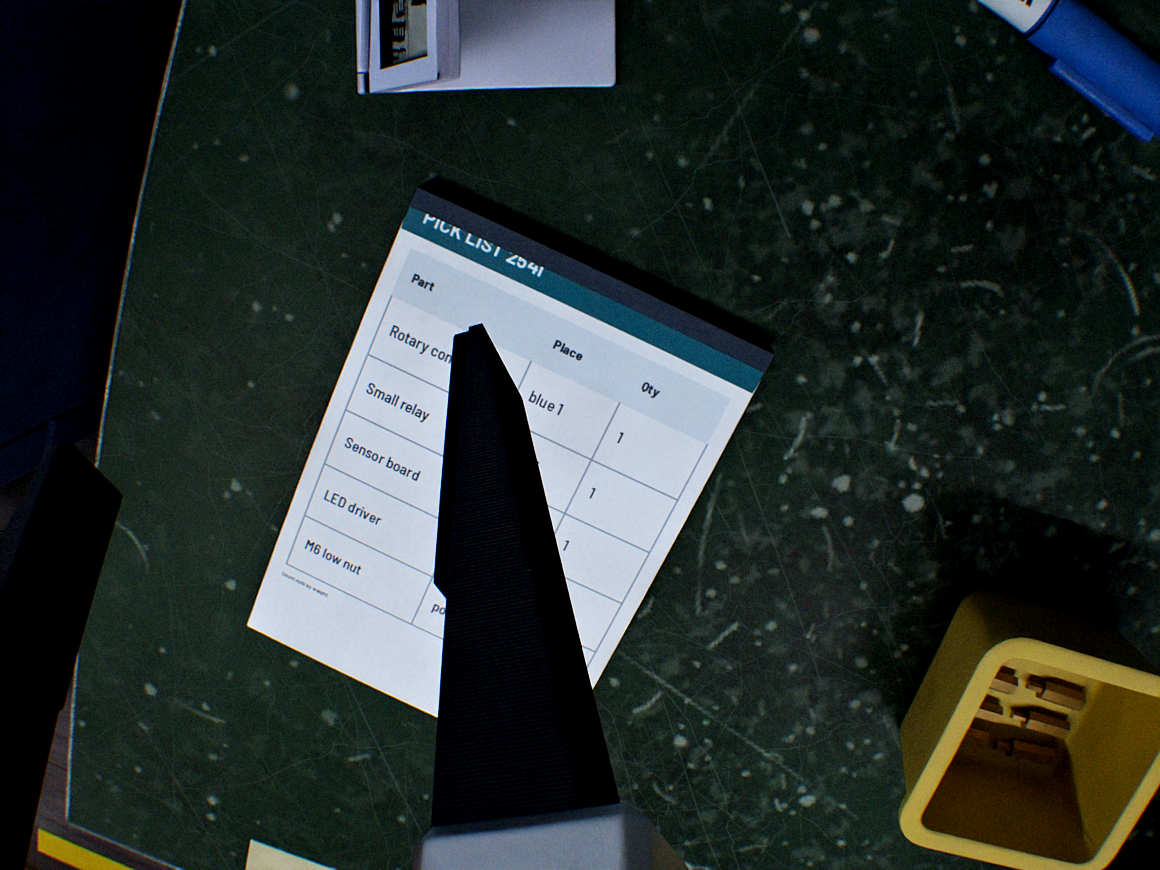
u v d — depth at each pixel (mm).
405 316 287
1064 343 278
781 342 287
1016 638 255
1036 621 280
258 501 317
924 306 280
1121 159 262
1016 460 289
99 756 354
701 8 263
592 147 277
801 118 269
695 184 277
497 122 277
